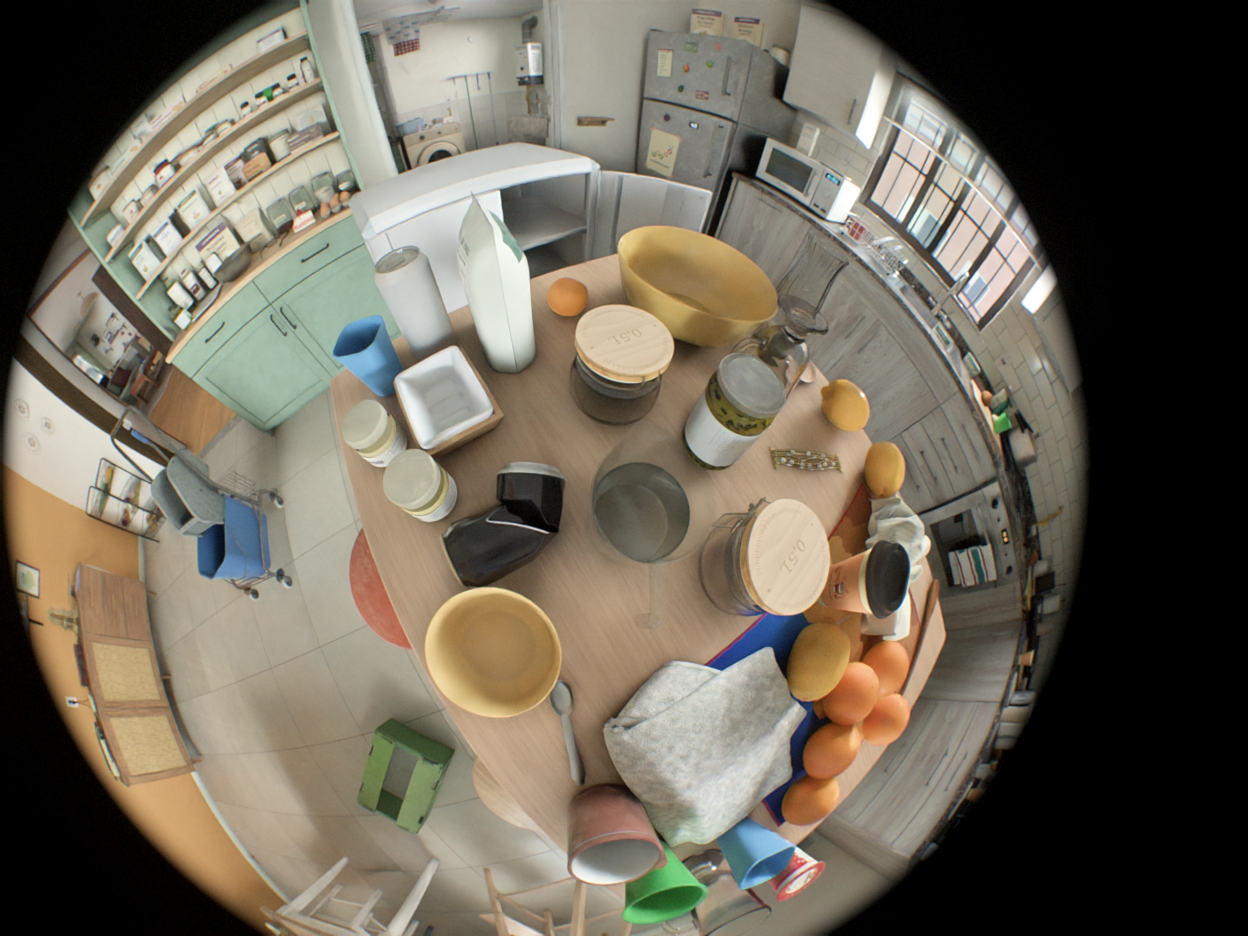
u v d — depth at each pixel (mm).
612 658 261
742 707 202
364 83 427
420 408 334
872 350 824
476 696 231
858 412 285
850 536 282
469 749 875
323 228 770
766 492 314
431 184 594
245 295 750
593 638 269
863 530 282
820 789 116
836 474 316
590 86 823
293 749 778
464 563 240
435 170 670
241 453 1422
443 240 678
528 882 529
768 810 151
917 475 772
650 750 188
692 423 294
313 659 995
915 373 638
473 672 253
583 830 137
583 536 307
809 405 358
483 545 245
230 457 1419
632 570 292
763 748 184
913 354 613
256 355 1004
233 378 984
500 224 244
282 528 1232
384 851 562
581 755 221
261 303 836
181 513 707
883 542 178
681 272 428
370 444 287
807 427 344
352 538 1212
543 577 293
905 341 629
